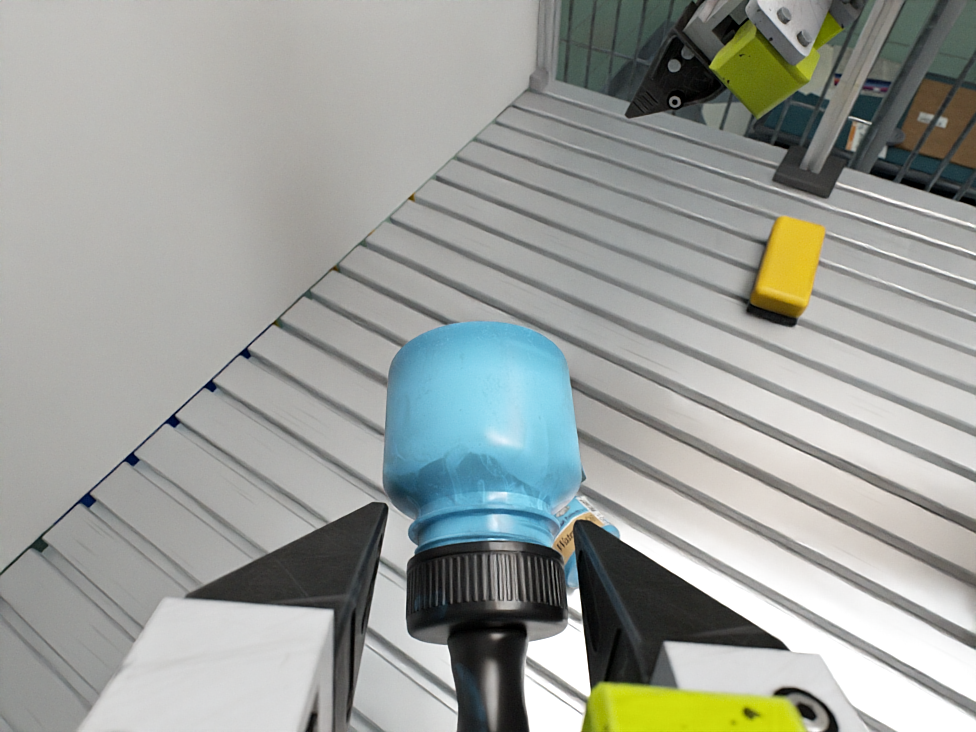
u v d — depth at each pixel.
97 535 0.450
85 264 0.390
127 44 0.354
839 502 0.445
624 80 2.268
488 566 0.124
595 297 0.570
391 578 0.436
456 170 0.690
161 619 0.078
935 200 0.634
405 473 0.138
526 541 0.132
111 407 0.454
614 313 0.559
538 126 0.735
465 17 0.611
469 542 0.127
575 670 0.386
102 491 0.470
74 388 0.421
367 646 0.399
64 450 0.436
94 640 0.406
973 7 1.866
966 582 0.421
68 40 0.328
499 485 0.134
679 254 0.600
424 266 0.603
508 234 0.627
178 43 0.379
